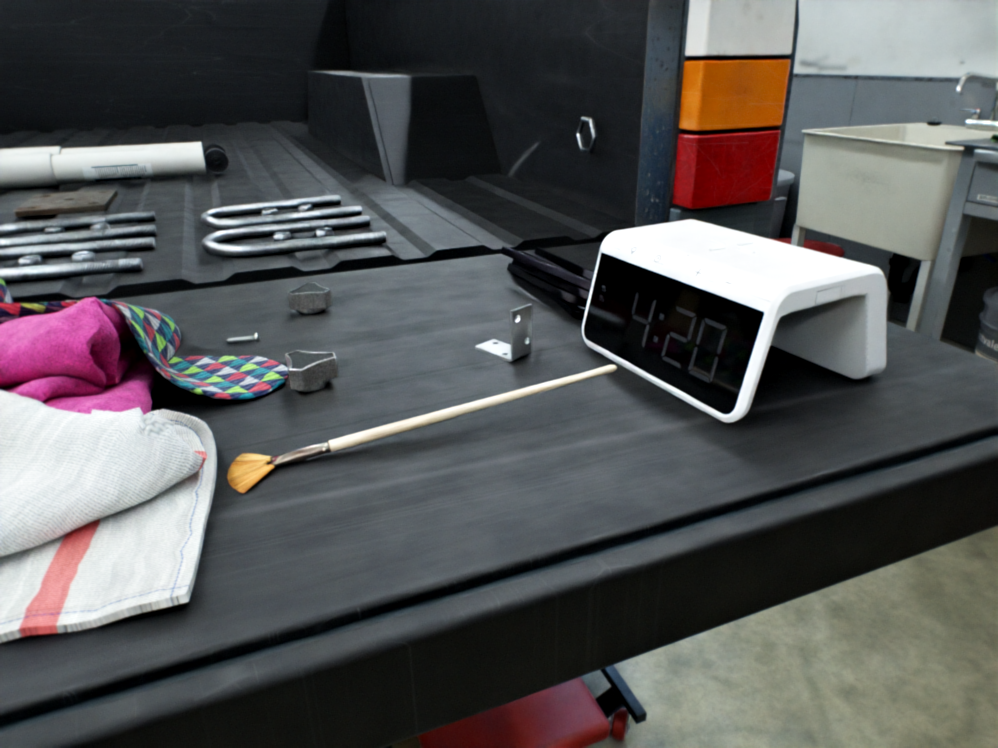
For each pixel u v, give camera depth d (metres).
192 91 2.338
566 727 1.144
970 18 2.279
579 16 0.997
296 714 0.263
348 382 0.483
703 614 0.338
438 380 0.484
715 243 0.483
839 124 2.815
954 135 2.287
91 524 0.331
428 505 0.350
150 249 0.824
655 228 0.526
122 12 2.187
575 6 1.003
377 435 0.399
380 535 0.328
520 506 0.348
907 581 1.593
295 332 0.571
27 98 2.175
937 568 1.632
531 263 0.644
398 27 1.852
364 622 0.289
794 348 0.511
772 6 0.791
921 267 1.996
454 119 1.356
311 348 0.539
